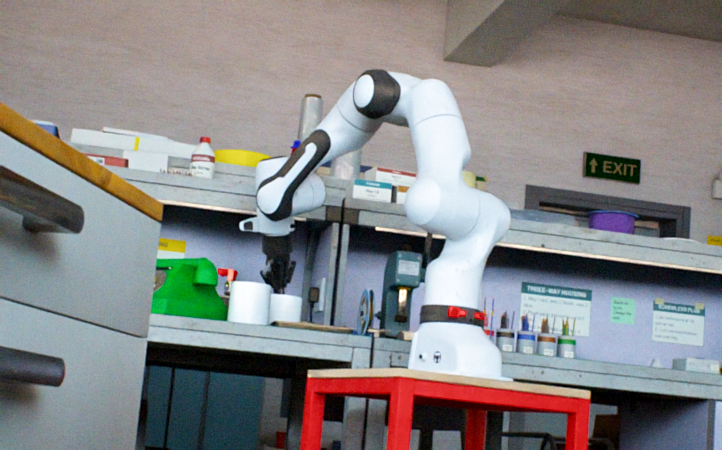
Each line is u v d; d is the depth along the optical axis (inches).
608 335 144.38
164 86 273.48
